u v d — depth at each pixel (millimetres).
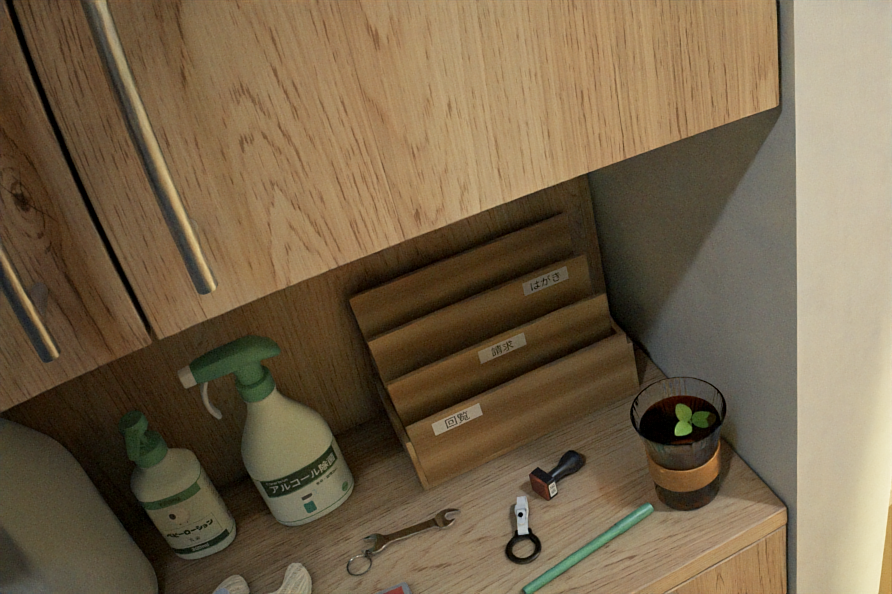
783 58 574
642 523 842
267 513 866
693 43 525
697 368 922
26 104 335
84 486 688
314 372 897
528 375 884
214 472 883
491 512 859
